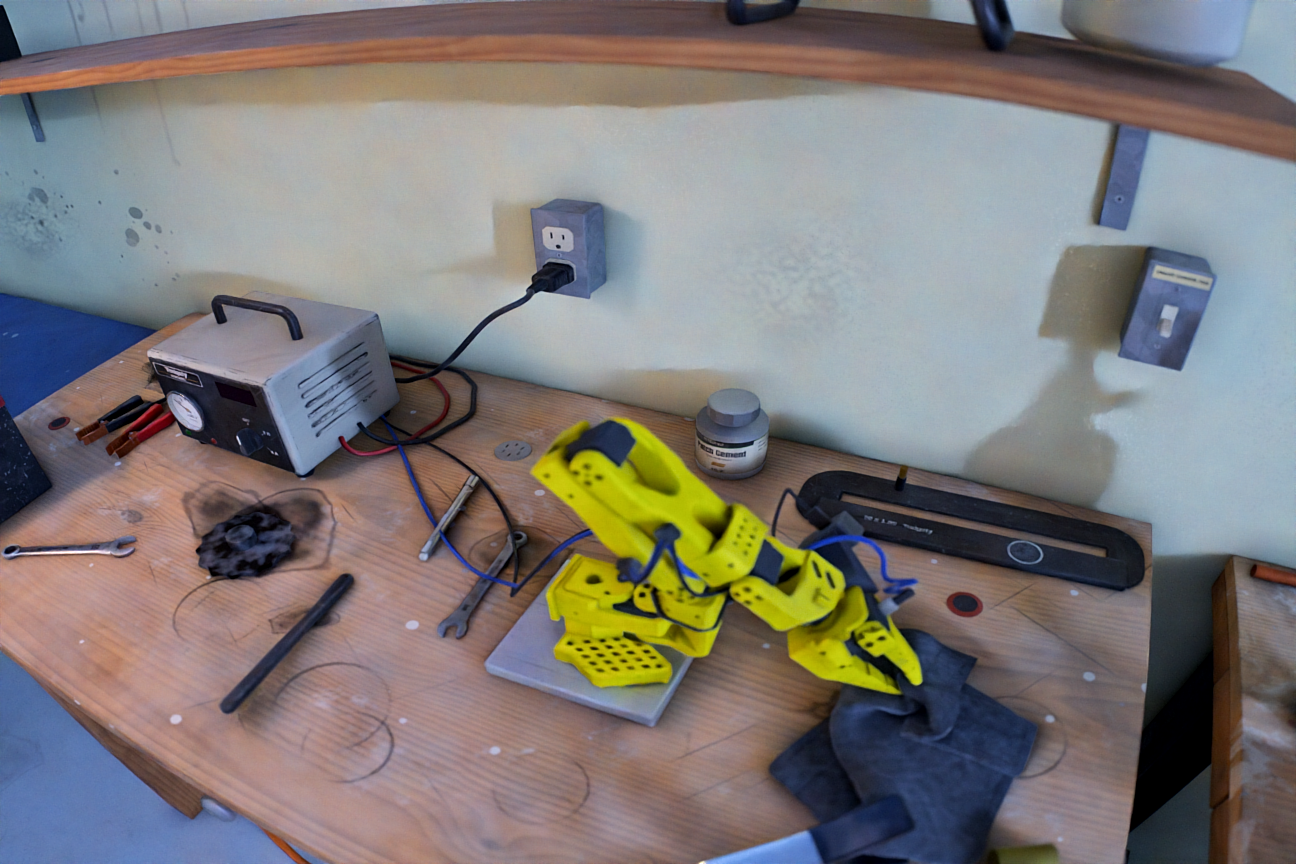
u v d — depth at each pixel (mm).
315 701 609
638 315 875
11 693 1549
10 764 1391
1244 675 606
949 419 796
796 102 655
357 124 856
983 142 610
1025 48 417
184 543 764
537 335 953
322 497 824
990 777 528
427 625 679
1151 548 726
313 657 647
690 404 926
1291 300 565
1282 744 541
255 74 863
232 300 822
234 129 935
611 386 957
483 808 532
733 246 774
